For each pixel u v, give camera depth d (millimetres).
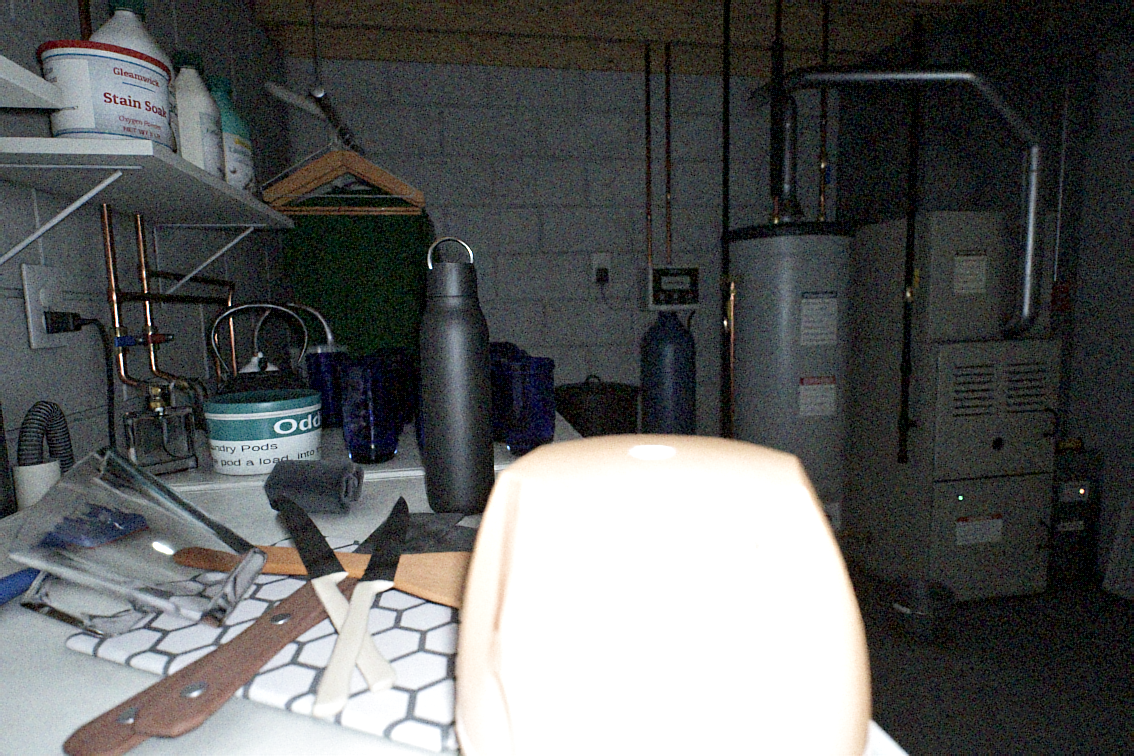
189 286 1519
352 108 2531
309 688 340
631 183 2765
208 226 1372
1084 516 2547
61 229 1033
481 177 2649
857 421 2774
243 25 2022
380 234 2042
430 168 2610
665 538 197
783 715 191
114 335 1121
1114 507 2579
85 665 383
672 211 2813
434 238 2165
